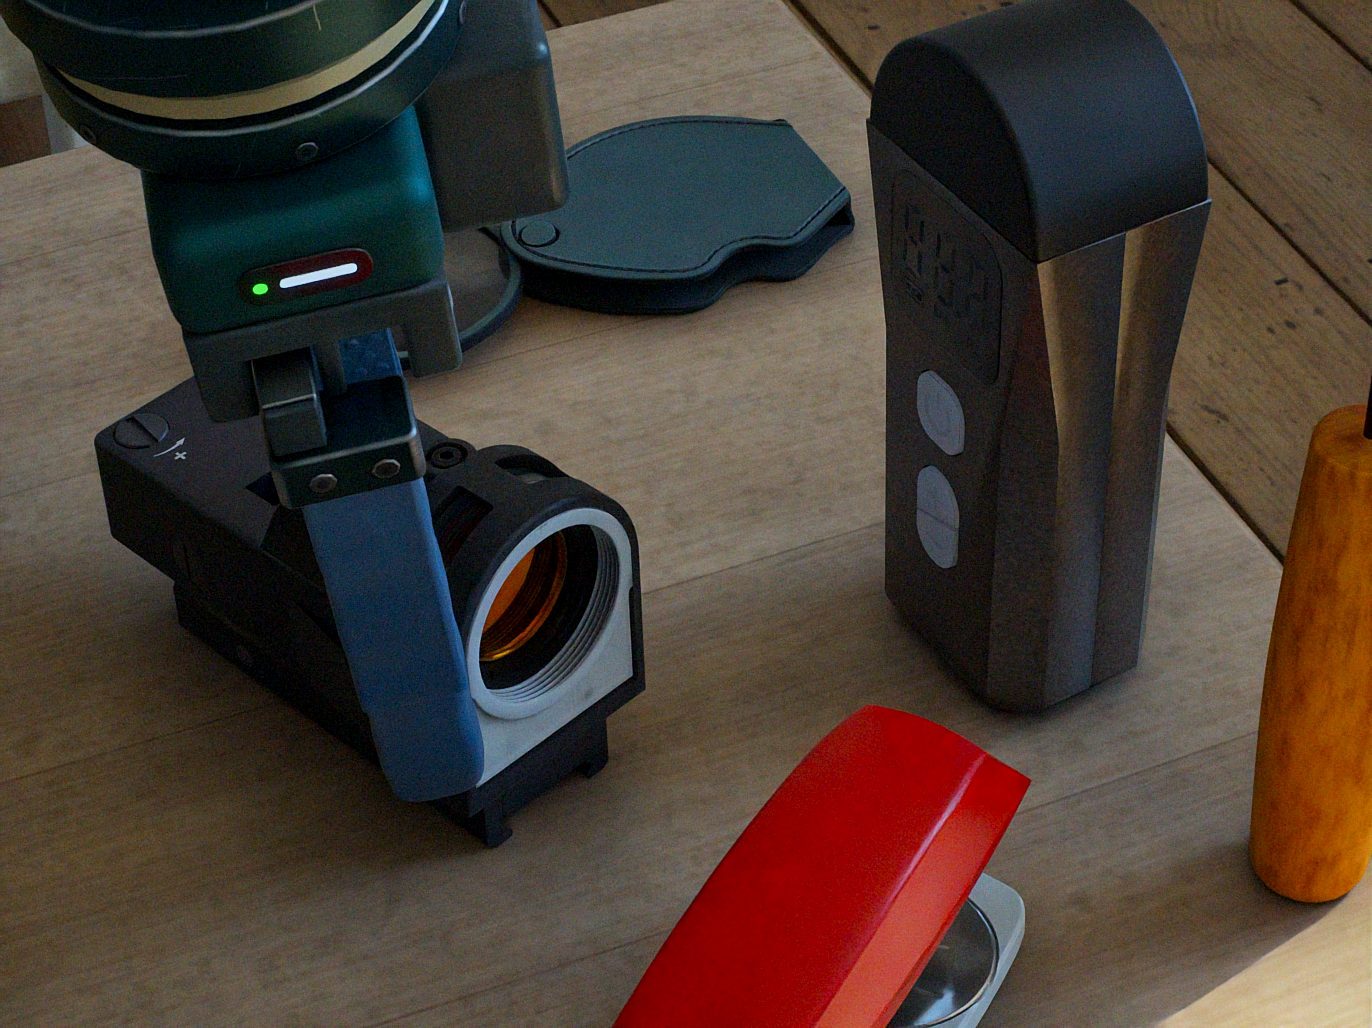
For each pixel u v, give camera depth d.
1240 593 0.609
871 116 0.544
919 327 0.554
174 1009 0.535
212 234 0.413
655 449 0.654
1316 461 0.487
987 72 0.507
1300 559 0.498
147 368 0.684
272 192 0.416
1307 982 0.528
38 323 0.700
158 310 0.702
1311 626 0.501
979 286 0.528
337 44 0.398
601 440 0.657
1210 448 1.850
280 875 0.560
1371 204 2.049
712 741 0.583
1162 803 0.564
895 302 0.559
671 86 0.768
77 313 0.702
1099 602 0.568
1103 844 0.557
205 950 0.545
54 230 0.730
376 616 0.477
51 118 0.950
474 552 0.520
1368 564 0.490
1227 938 0.537
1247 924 0.540
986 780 0.498
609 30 0.791
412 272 0.425
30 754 0.587
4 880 0.561
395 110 0.419
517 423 0.663
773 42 0.783
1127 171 0.511
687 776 0.576
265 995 0.537
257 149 0.412
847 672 0.596
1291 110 2.145
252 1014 0.533
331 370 0.439
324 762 0.583
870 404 0.663
